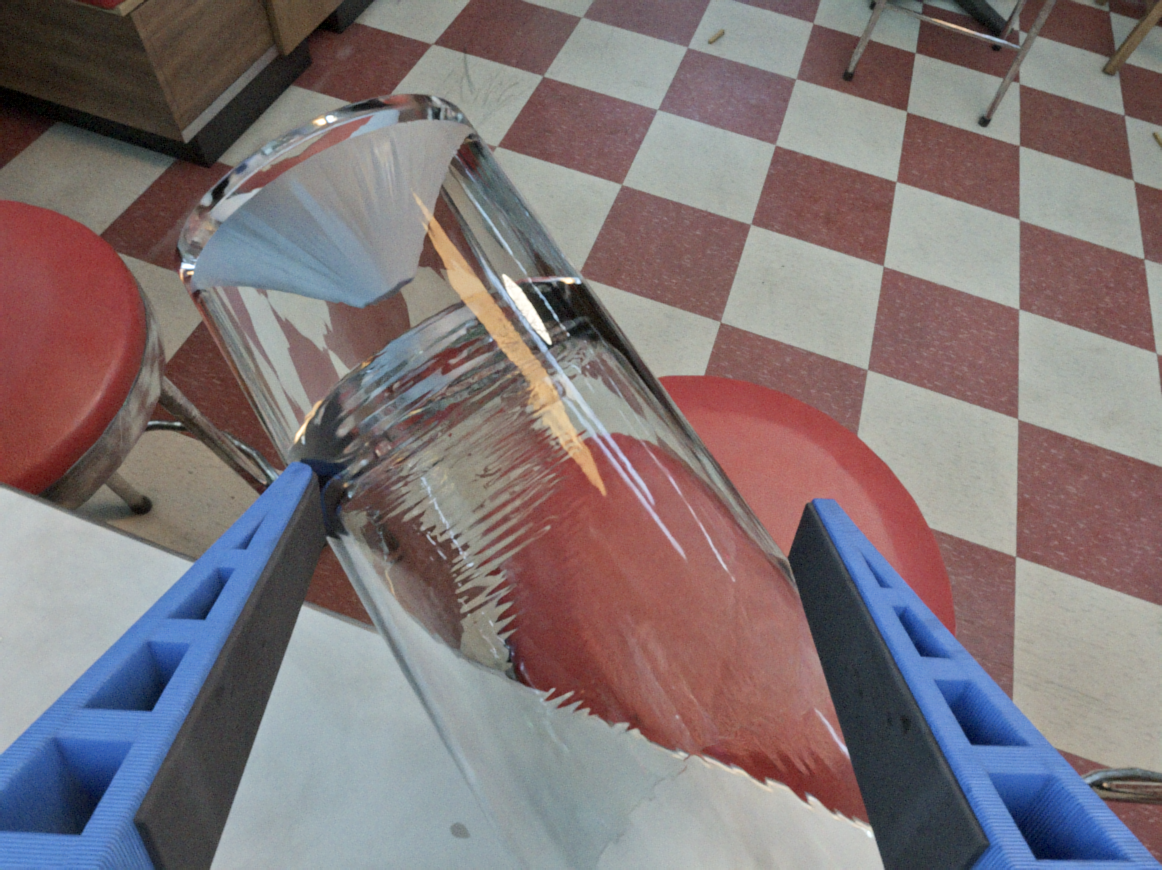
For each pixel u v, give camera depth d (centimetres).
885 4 182.9
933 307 157.1
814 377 143.8
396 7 196.5
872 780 9.3
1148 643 121.2
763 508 52.6
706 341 145.9
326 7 172.4
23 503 21.0
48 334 54.6
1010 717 8.4
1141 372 153.4
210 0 140.5
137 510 114.7
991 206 177.1
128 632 8.1
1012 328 156.2
